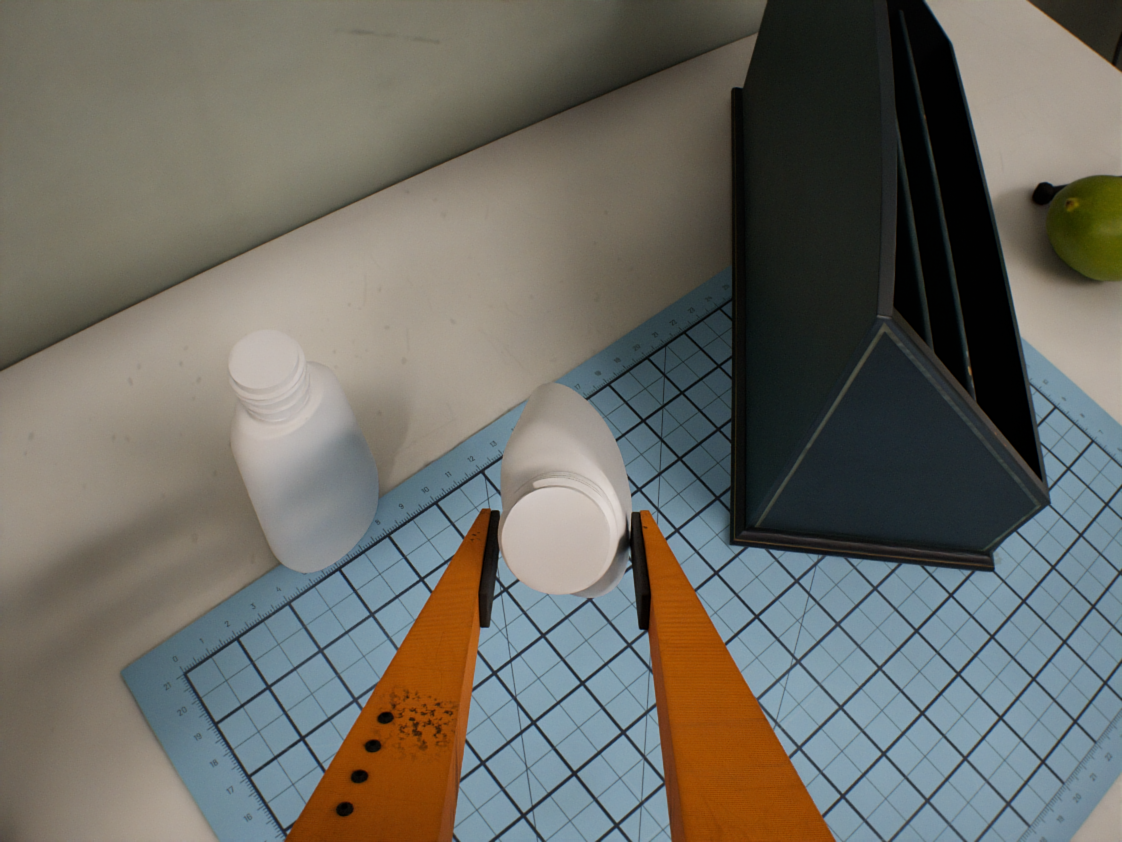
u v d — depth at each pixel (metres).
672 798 0.133
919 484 0.332
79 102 0.340
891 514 0.357
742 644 0.366
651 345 0.440
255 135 0.410
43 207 0.366
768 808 0.122
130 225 0.403
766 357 0.385
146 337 0.428
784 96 0.406
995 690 0.360
